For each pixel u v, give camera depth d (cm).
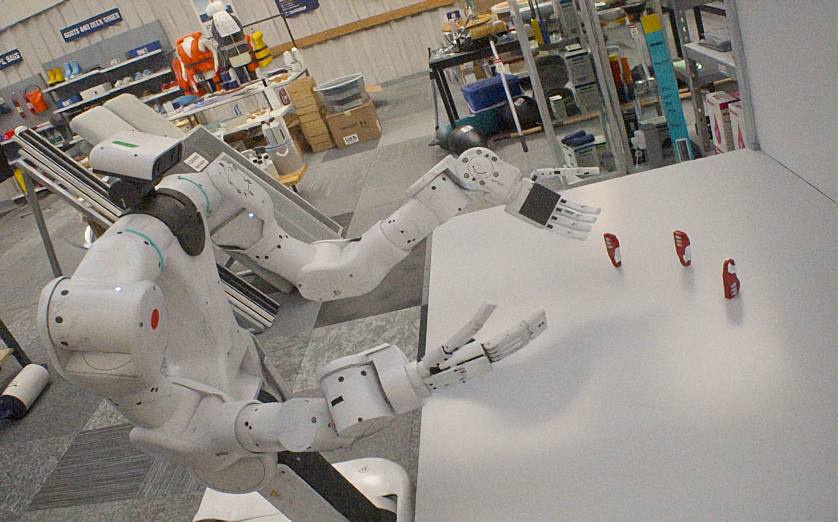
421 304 298.5
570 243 150.4
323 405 88.2
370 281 129.6
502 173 122.3
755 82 155.3
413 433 219.5
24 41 842.8
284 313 330.9
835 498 71.6
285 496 124.8
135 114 348.1
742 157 165.3
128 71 849.9
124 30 831.7
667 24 724.1
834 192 130.5
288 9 807.5
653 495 81.1
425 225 125.3
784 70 136.5
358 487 150.3
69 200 289.8
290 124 672.0
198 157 356.0
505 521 84.7
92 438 273.8
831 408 84.0
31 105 872.0
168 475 235.5
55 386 331.2
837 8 106.0
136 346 82.6
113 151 92.9
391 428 225.2
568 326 121.1
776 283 113.1
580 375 107.5
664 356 105.2
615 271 133.6
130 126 335.8
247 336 122.1
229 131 578.6
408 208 125.2
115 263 87.1
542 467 91.6
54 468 260.3
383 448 216.8
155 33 823.9
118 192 95.7
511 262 150.5
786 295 109.2
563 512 83.2
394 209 420.6
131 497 229.1
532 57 330.7
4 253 656.2
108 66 820.3
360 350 277.8
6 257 636.4
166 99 866.8
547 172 128.0
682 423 90.8
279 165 492.6
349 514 129.3
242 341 119.0
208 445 96.6
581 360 111.0
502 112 491.5
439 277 154.2
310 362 280.6
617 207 160.2
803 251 119.3
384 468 153.8
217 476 115.3
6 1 808.1
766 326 103.7
